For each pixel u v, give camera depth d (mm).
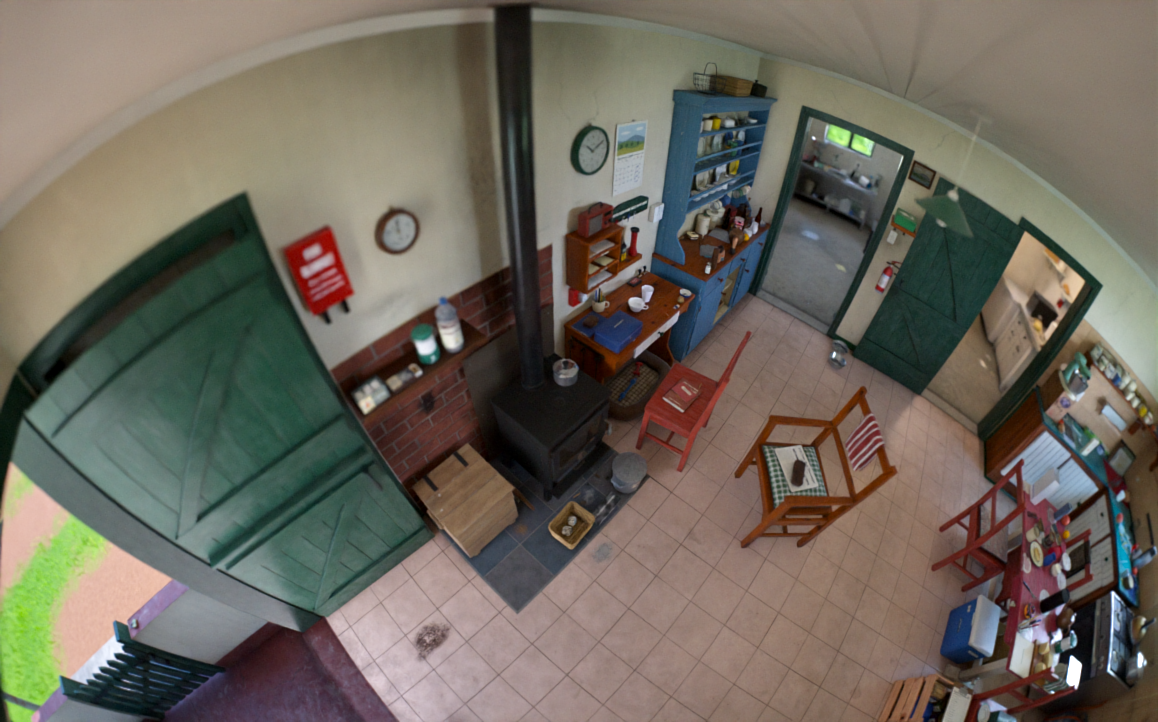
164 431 733
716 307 3263
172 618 972
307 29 580
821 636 1734
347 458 1389
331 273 1110
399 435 1820
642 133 2003
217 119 605
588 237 1991
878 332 3097
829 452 2666
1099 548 953
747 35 1270
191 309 695
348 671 1568
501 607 1951
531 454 2139
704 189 2751
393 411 1713
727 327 3661
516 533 2270
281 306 918
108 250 499
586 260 2022
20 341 294
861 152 5394
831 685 1503
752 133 2971
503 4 833
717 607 1942
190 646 1083
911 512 2235
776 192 3243
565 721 1509
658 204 2515
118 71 164
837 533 2202
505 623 1887
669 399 2420
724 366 3294
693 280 2755
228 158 693
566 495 2460
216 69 507
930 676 1145
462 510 1895
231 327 802
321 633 1694
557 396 2125
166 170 557
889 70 806
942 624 1578
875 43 514
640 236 2619
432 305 1597
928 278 2480
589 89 1552
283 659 1518
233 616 1316
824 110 2455
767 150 3056
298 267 1005
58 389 394
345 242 1145
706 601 1972
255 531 1119
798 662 1646
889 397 3057
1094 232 1029
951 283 2333
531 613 1936
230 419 920
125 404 589
